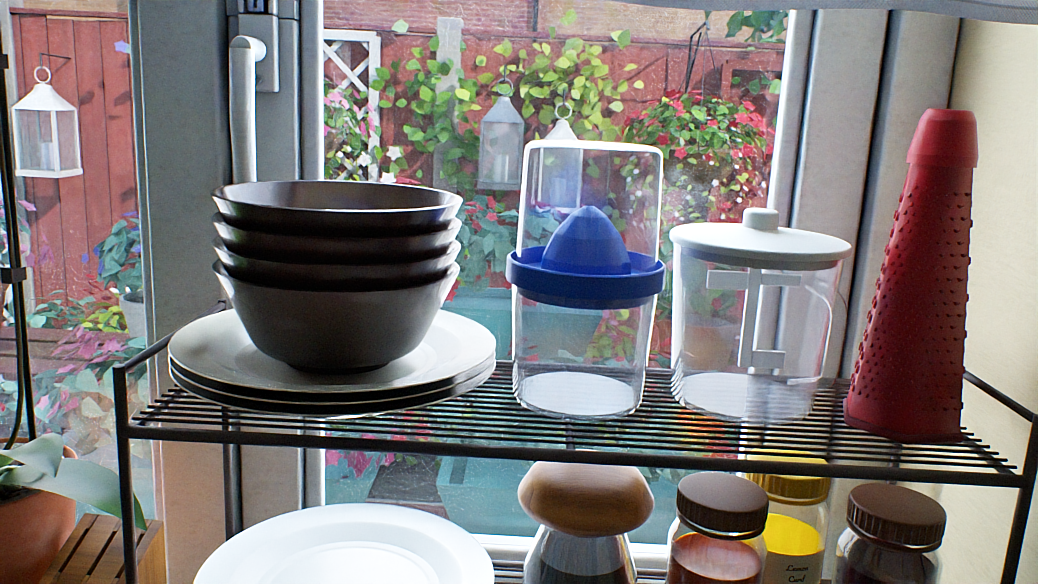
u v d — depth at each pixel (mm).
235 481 715
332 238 448
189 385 480
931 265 481
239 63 589
